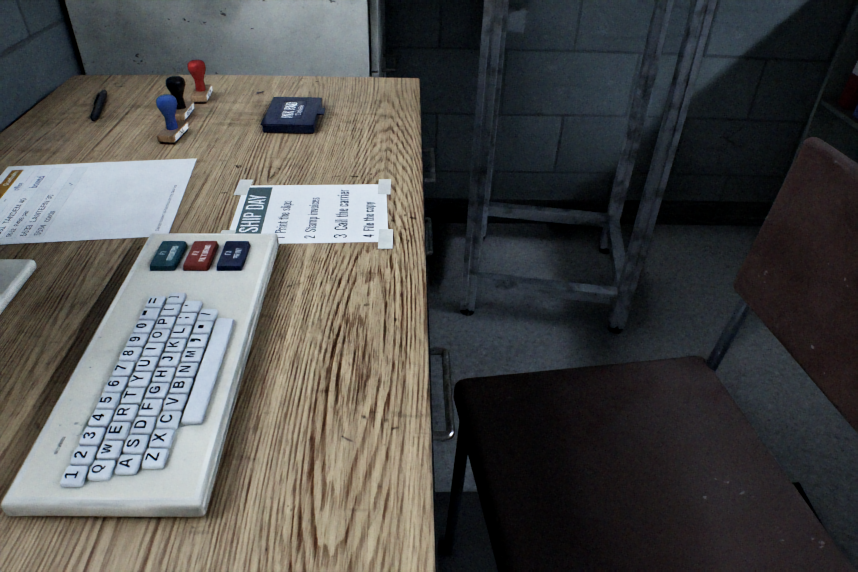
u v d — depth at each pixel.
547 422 0.870
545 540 0.728
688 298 1.903
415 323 0.650
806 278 0.749
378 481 0.497
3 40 1.116
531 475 0.800
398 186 0.888
